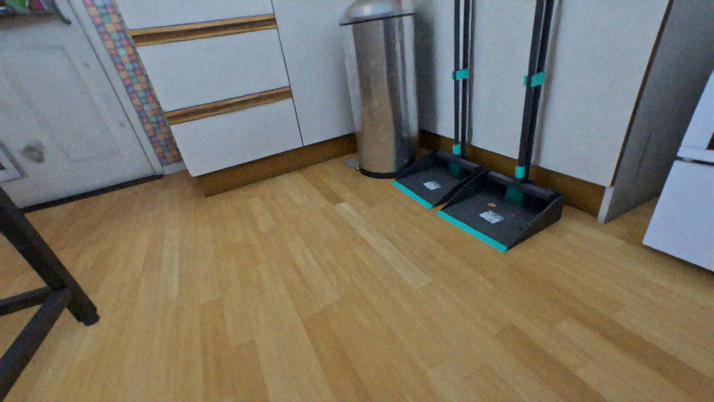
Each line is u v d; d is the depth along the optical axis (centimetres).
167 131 174.4
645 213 92.0
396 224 104.9
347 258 92.7
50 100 149.8
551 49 85.6
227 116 132.0
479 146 120.5
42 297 75.4
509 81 100.0
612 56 74.1
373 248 95.3
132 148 170.2
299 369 63.4
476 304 71.7
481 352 61.3
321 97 146.7
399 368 60.7
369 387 58.3
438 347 63.5
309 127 149.6
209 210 133.0
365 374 60.6
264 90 134.6
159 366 68.4
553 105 89.9
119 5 105.2
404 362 61.7
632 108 73.8
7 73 141.4
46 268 73.0
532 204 97.9
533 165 107.1
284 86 137.6
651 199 97.6
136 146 170.7
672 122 84.2
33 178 157.4
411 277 82.2
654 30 66.8
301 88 141.2
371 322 71.3
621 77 73.9
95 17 145.6
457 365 59.7
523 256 83.2
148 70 114.7
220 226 119.6
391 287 80.1
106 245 118.4
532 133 94.0
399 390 57.1
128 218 136.7
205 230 118.5
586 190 93.7
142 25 109.4
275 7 124.8
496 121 109.6
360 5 109.3
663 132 84.3
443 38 119.3
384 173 135.4
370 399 56.3
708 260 66.0
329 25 136.3
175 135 126.2
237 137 137.0
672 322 61.9
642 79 70.8
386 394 56.7
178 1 111.2
